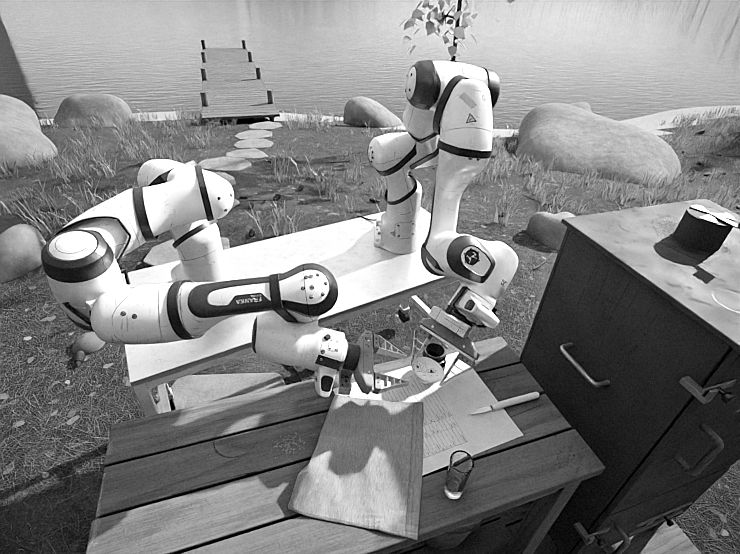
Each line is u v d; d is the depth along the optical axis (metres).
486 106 0.842
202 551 0.693
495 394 0.983
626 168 4.619
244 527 0.726
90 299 0.728
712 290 0.760
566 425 0.923
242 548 0.700
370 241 1.469
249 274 1.281
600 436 0.971
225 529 0.722
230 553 0.693
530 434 0.901
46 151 4.318
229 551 0.695
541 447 0.877
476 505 0.774
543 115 5.863
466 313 0.886
